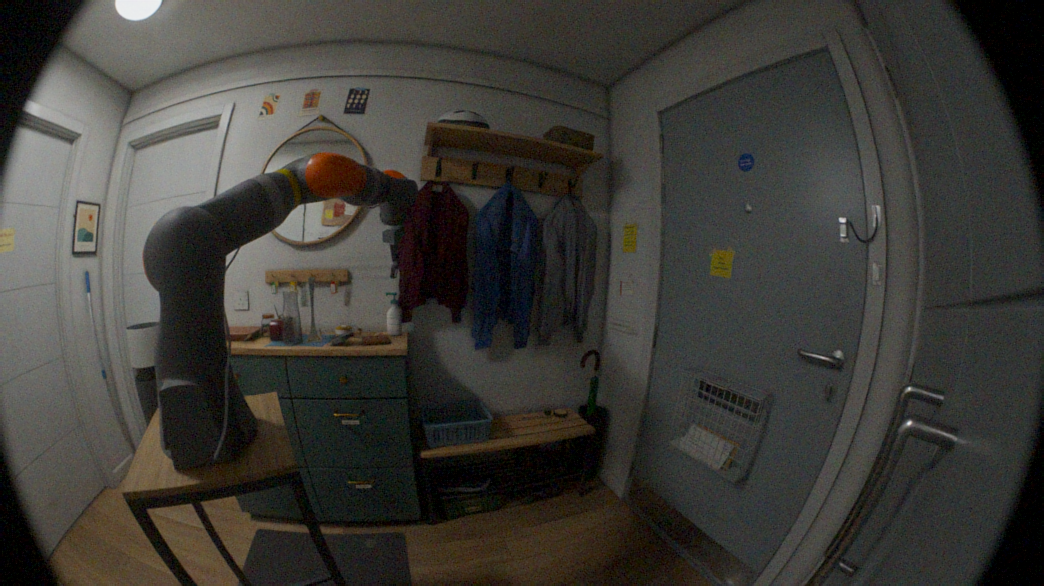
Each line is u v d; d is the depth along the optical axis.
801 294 0.684
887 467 0.076
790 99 0.583
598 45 1.133
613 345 1.645
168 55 0.426
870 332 0.449
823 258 0.602
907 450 0.137
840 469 0.481
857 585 0.067
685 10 0.741
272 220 0.498
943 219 0.095
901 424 0.075
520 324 1.504
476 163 1.275
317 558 0.851
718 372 1.000
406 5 0.834
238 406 0.406
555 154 1.362
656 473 1.263
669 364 1.251
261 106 0.921
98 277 0.570
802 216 0.655
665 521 1.150
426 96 1.216
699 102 0.960
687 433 1.015
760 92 0.684
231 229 0.429
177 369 0.291
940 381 0.086
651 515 1.245
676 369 1.210
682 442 1.062
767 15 0.505
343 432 1.037
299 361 0.948
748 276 0.878
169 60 0.463
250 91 0.872
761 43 0.592
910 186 0.282
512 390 1.595
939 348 0.108
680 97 1.030
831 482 0.489
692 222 1.109
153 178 0.751
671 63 1.040
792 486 0.628
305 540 0.923
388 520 1.196
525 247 1.429
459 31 1.068
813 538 0.485
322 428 1.004
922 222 0.247
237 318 1.057
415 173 1.271
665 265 1.274
